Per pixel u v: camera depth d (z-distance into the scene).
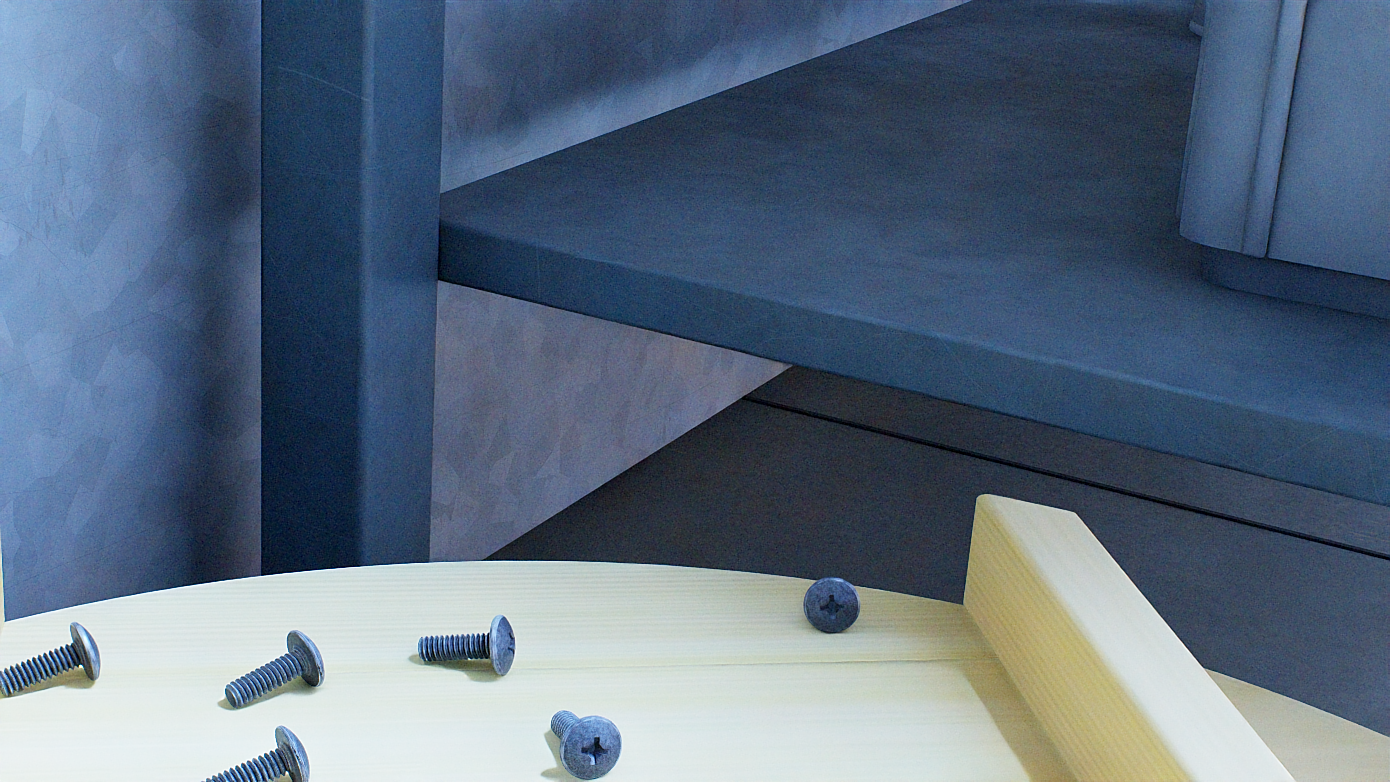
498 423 0.879
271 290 0.670
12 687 0.488
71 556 0.667
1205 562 0.939
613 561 0.899
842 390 1.106
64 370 0.646
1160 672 0.467
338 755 0.475
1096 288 0.663
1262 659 0.856
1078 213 0.742
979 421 1.078
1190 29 1.068
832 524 0.950
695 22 0.953
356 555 0.684
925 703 0.515
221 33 0.675
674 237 0.683
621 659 0.525
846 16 1.097
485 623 0.538
